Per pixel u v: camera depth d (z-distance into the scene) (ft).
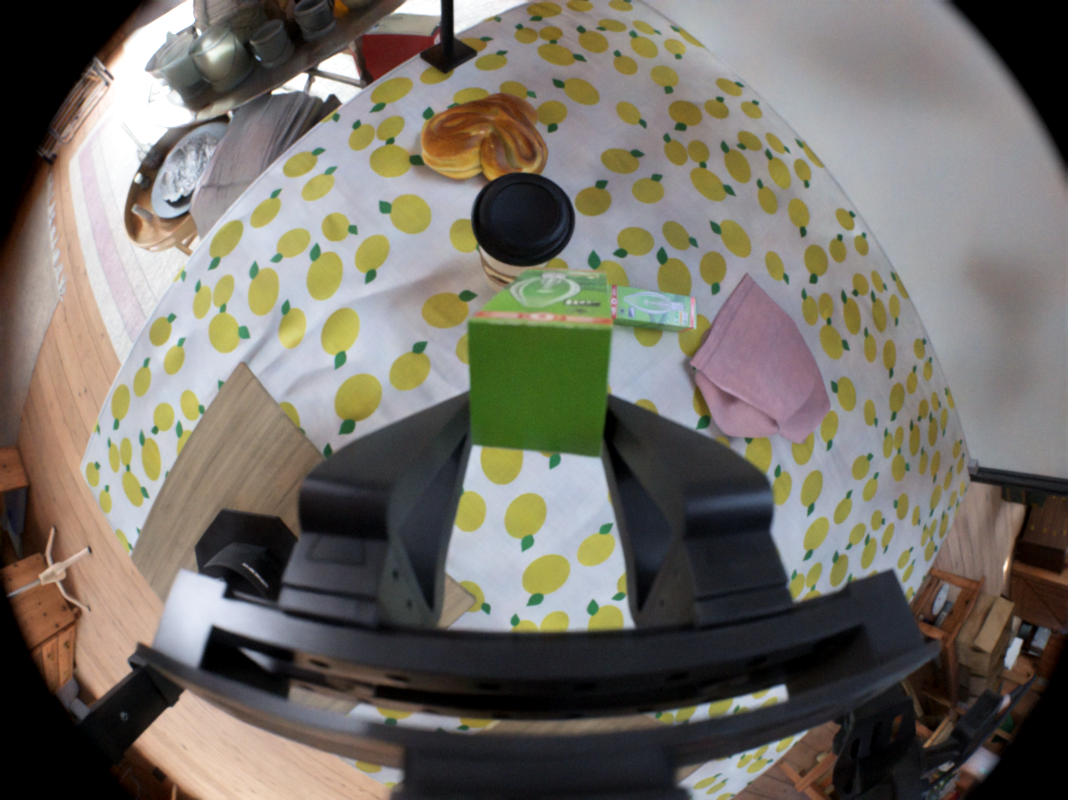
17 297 2.336
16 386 2.479
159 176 2.145
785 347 1.693
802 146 1.772
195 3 0.986
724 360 1.631
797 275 1.755
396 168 1.465
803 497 1.784
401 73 1.442
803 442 1.759
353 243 1.451
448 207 1.505
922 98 0.904
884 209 1.658
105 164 2.805
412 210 1.483
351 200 1.442
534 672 0.180
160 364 1.309
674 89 1.644
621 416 0.371
